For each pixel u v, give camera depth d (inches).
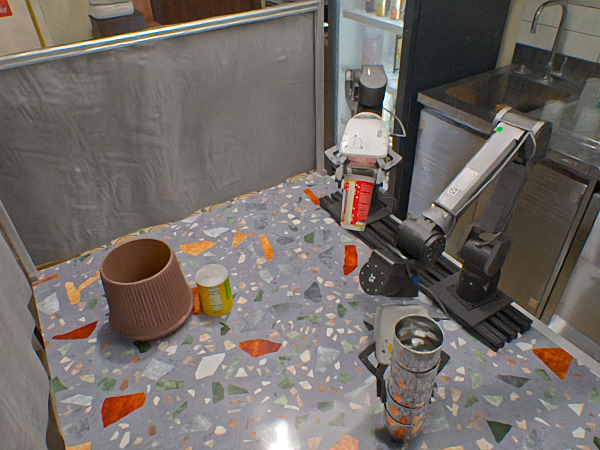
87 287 46.72
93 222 50.05
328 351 39.12
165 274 38.31
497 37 84.91
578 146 60.94
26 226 46.92
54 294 46.12
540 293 72.22
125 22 128.78
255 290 45.34
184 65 46.82
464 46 81.51
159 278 37.82
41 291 46.55
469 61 84.19
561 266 67.51
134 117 46.47
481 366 37.29
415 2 70.98
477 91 83.37
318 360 38.44
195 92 48.78
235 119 53.08
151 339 40.77
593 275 62.91
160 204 53.21
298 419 34.32
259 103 53.28
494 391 35.46
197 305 44.06
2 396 26.07
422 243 30.14
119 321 39.60
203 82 48.58
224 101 51.20
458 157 77.10
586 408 34.03
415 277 31.77
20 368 32.77
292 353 39.12
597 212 59.37
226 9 156.39
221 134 53.01
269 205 57.11
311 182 61.00
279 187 60.35
